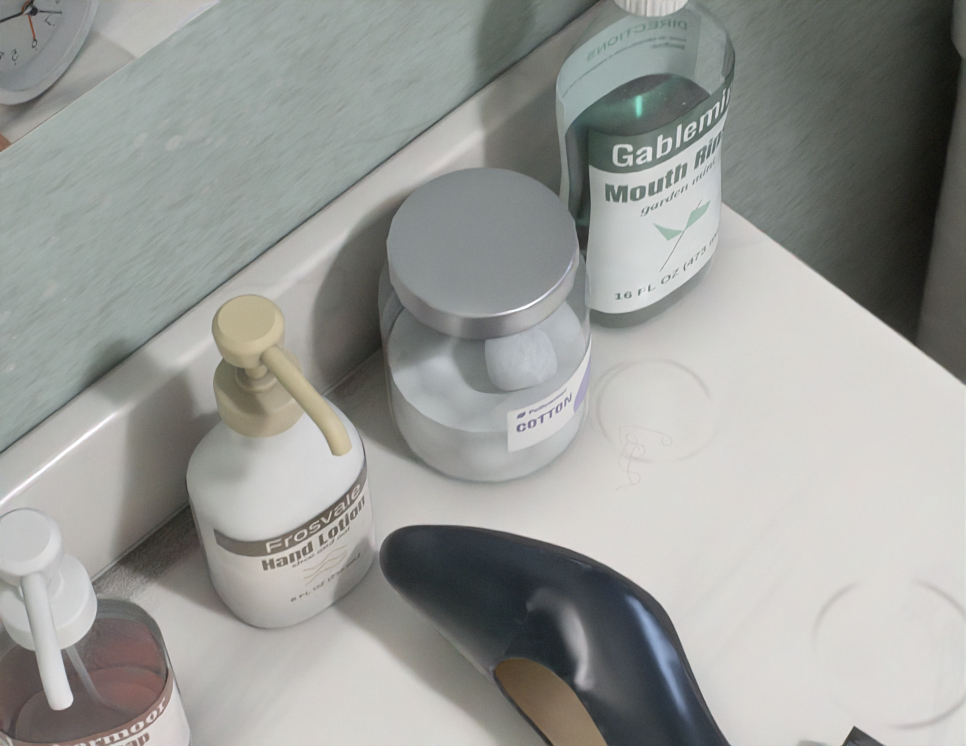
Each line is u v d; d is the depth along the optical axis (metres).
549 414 0.907
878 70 1.257
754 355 0.976
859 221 1.381
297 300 0.905
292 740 0.881
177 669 0.899
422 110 0.929
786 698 0.885
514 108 0.940
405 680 0.894
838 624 0.903
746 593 0.912
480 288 0.855
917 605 0.907
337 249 0.904
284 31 0.824
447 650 0.901
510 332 0.858
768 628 0.903
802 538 0.925
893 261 1.473
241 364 0.784
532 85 0.946
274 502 0.838
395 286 0.872
